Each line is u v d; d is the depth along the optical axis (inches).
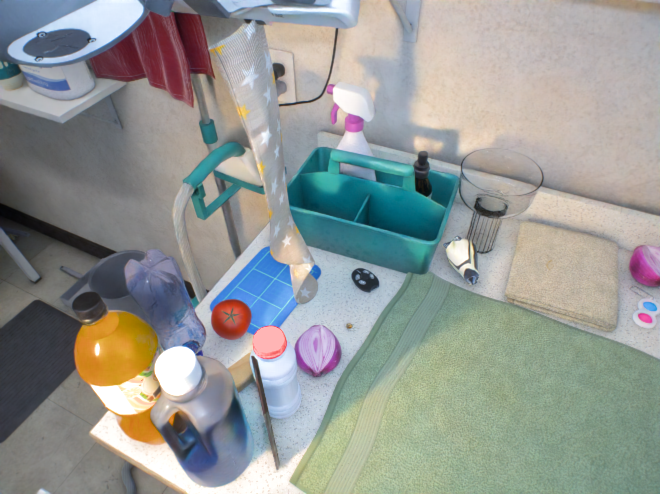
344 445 24.74
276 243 24.77
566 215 34.53
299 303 31.19
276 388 23.34
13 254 74.99
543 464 23.82
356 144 32.97
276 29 36.91
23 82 48.86
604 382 26.85
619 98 28.98
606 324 29.07
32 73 44.80
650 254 31.50
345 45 35.10
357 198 34.71
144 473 58.05
